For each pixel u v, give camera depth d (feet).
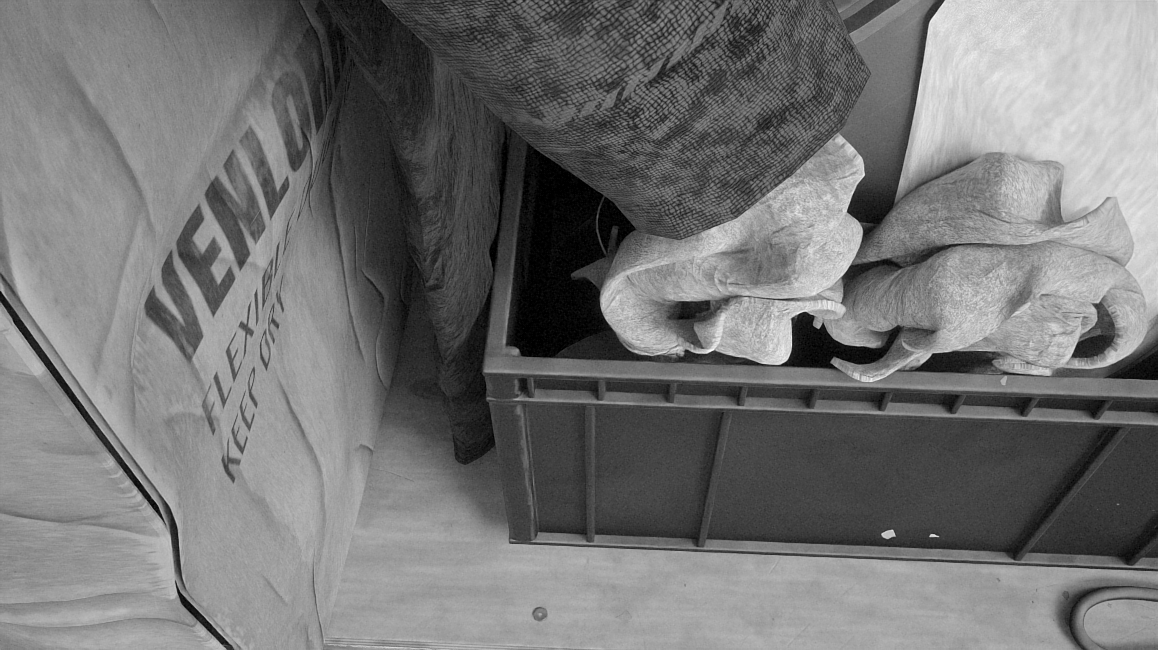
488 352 1.511
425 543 2.018
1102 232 1.321
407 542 2.019
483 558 2.001
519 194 1.673
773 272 1.355
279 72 1.121
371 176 1.687
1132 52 1.399
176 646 1.246
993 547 1.938
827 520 1.878
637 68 0.598
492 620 1.935
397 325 2.165
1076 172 1.445
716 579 1.976
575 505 1.877
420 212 1.141
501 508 2.056
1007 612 1.938
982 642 1.908
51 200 0.728
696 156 0.695
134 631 1.214
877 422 1.594
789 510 1.853
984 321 1.315
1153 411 1.532
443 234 1.204
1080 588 1.962
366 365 1.915
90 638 1.216
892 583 1.969
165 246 0.977
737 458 1.707
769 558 1.997
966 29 1.245
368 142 1.634
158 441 0.968
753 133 0.694
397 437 2.142
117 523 0.952
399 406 2.182
